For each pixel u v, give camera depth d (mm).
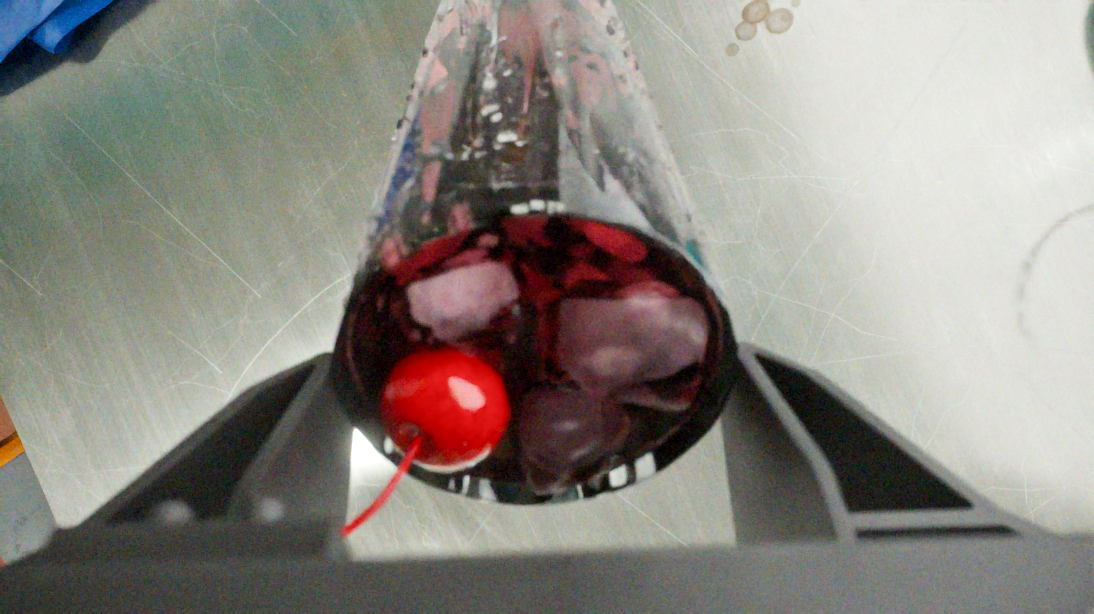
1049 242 290
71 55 316
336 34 308
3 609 50
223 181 314
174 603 51
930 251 294
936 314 294
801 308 298
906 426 297
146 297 318
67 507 325
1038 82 288
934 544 54
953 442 296
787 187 297
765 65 295
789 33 294
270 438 93
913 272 294
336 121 309
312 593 51
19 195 321
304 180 311
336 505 115
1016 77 289
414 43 305
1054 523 294
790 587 52
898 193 294
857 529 91
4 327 324
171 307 318
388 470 313
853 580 52
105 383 321
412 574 52
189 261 316
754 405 108
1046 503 294
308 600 51
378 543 315
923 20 290
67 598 51
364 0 306
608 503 307
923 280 294
